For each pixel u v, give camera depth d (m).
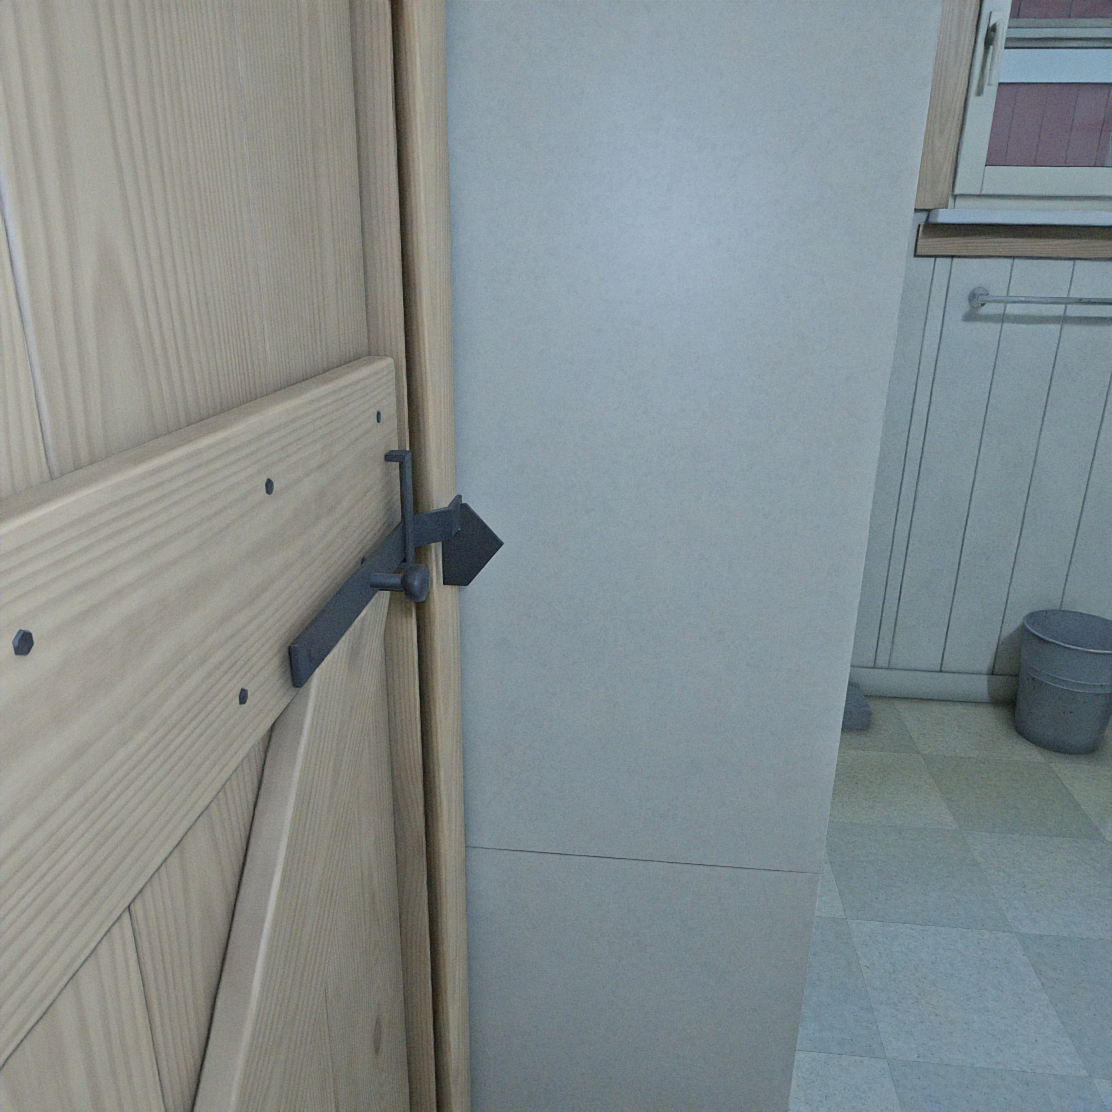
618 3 0.521
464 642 0.670
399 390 0.530
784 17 0.516
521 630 0.662
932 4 0.506
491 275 0.579
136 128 0.277
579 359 0.592
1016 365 2.177
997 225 2.065
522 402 0.605
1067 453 2.235
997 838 1.903
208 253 0.326
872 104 0.526
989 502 2.294
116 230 0.269
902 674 2.466
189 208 0.311
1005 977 1.540
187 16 0.304
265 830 0.383
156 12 0.285
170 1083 0.327
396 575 0.452
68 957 0.232
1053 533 2.305
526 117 0.546
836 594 0.629
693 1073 0.791
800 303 0.567
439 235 0.536
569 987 0.772
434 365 0.542
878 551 2.366
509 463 0.620
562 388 0.600
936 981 1.529
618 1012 0.776
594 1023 0.783
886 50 0.516
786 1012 0.758
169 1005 0.324
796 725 0.667
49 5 0.235
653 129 0.542
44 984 0.223
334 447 0.415
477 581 0.653
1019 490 2.277
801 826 0.695
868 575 2.391
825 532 0.615
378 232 0.501
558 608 0.654
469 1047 0.790
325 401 0.400
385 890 0.614
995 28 1.969
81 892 0.236
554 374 0.597
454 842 0.678
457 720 0.664
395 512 0.524
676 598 0.642
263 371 0.378
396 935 0.650
